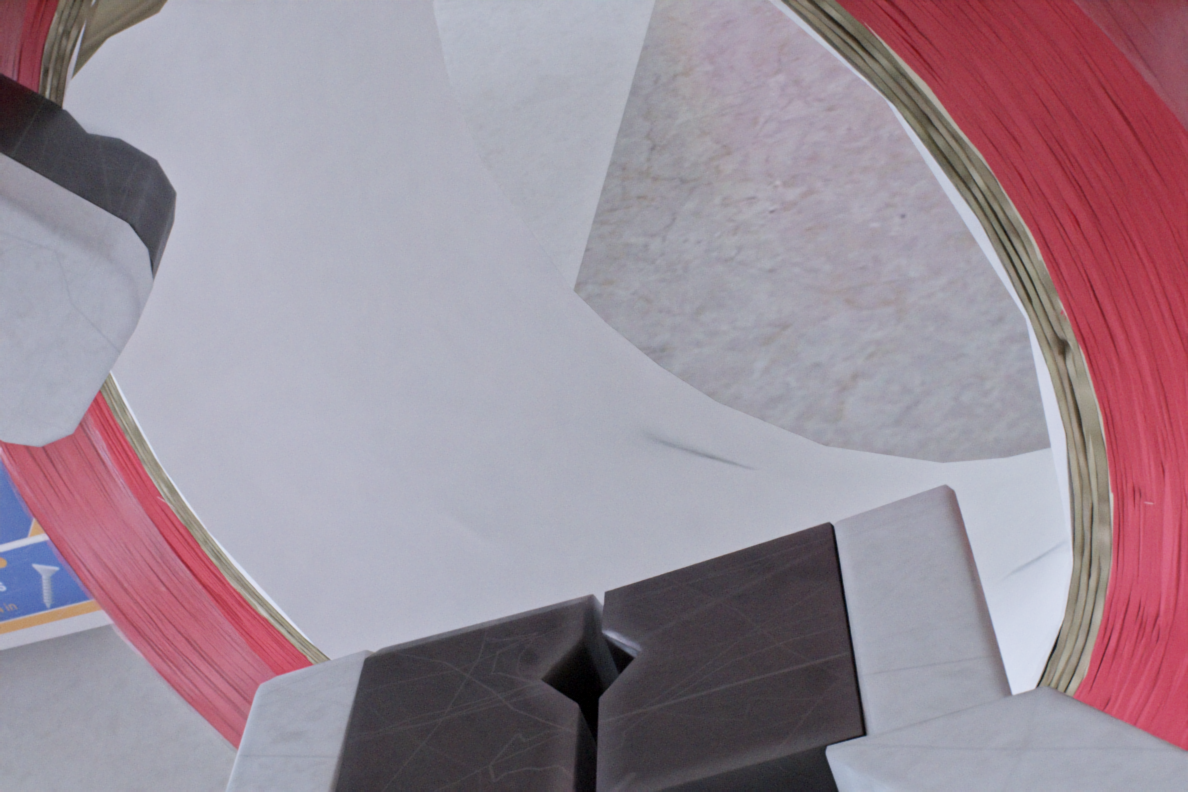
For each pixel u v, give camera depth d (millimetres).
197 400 153
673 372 490
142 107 141
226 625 159
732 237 524
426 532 164
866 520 75
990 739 60
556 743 69
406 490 165
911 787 59
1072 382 101
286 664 157
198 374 154
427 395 170
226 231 155
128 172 131
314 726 75
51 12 127
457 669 75
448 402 171
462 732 71
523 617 77
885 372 462
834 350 474
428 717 73
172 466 151
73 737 465
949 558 70
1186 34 86
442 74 177
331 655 153
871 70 96
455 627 159
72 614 488
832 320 483
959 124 95
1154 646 108
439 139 177
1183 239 92
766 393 471
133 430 150
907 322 473
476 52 659
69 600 485
